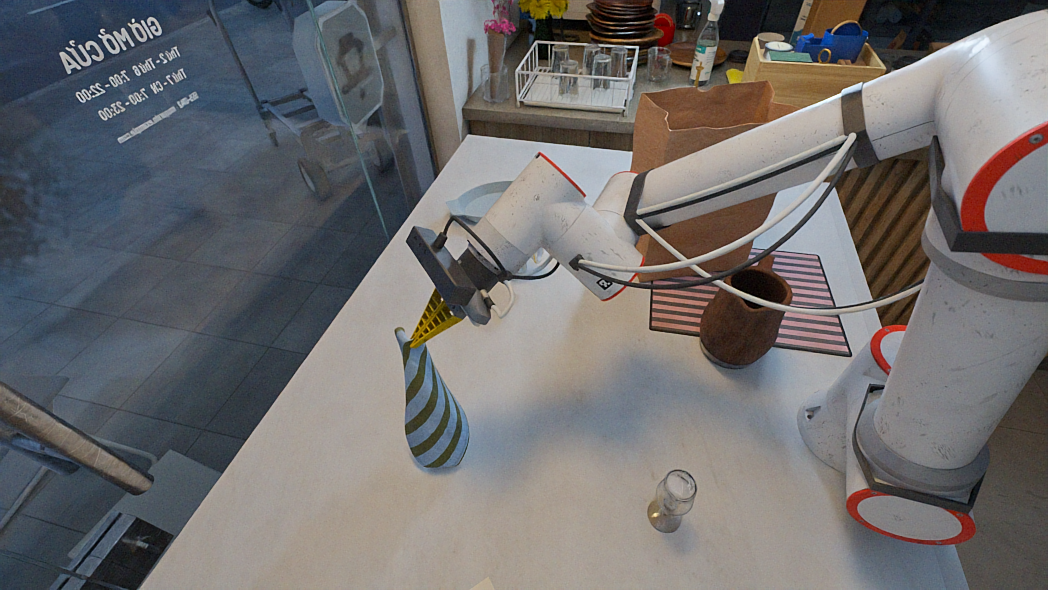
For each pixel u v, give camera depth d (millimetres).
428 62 1375
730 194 524
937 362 401
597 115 1450
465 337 919
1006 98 287
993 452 1594
